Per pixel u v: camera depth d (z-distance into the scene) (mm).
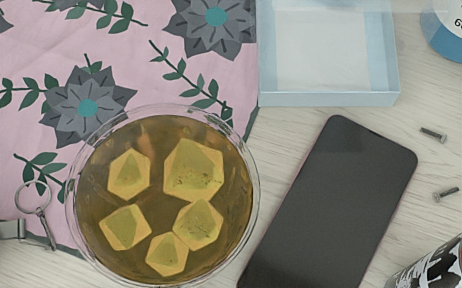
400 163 435
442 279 293
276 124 455
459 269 271
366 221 420
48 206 432
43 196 434
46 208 431
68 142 449
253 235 426
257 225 428
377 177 431
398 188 428
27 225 427
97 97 461
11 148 447
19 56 474
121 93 462
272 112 458
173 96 460
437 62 473
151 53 474
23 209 431
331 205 424
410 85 466
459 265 266
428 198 435
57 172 441
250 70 469
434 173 442
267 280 406
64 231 426
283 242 415
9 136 450
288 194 427
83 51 474
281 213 422
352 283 406
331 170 433
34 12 488
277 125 455
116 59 472
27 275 416
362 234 417
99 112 457
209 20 485
